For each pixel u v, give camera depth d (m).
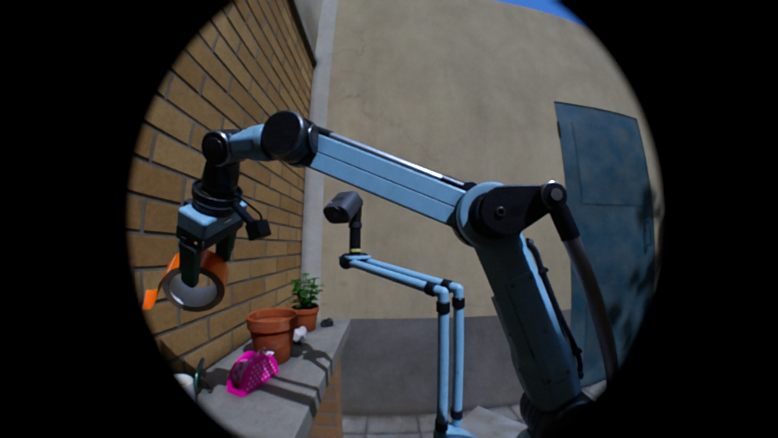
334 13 1.597
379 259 1.415
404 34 1.594
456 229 0.257
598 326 0.181
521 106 1.567
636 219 1.524
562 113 1.585
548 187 0.196
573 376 0.206
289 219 1.220
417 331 1.378
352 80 1.536
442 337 0.363
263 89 0.901
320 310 1.369
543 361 0.208
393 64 1.562
